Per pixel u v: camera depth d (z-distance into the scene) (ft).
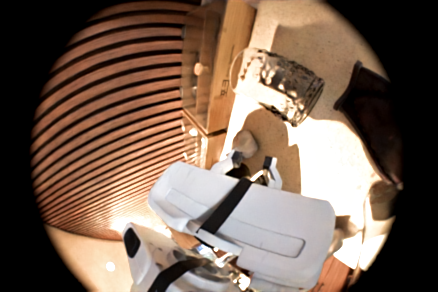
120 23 0.269
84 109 0.538
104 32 0.247
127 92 0.777
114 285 0.946
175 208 0.330
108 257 1.689
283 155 0.613
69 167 0.628
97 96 0.601
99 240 1.835
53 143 0.356
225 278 0.200
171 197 0.376
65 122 0.417
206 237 0.214
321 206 0.209
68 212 0.745
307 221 0.202
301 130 0.467
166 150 1.669
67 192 0.687
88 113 0.594
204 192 0.353
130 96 0.826
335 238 0.297
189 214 0.317
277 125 0.576
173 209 0.323
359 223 0.227
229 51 0.444
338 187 0.356
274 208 0.259
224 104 0.729
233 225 0.265
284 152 0.600
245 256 0.193
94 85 0.514
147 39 0.552
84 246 1.053
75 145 0.614
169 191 0.398
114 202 1.566
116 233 2.373
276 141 0.622
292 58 0.335
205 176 0.397
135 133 1.156
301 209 0.229
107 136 0.893
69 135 0.510
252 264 0.175
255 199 0.293
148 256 0.174
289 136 0.538
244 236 0.237
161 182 0.414
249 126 0.756
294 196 0.262
